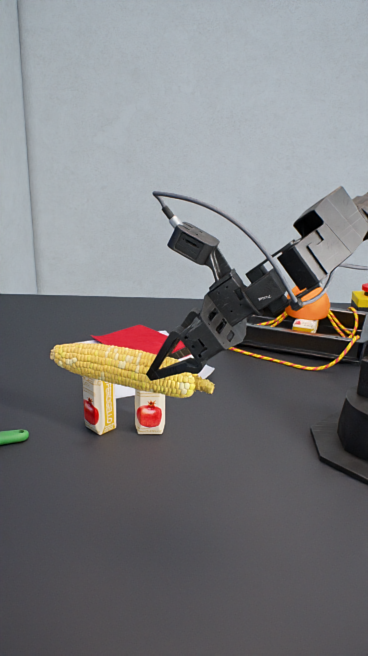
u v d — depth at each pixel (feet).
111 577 2.058
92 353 2.212
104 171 8.200
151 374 2.152
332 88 7.687
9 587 2.002
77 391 3.414
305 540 2.254
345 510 2.428
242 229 1.845
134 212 8.398
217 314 2.023
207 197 8.280
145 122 7.938
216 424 3.084
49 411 3.183
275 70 7.634
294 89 7.711
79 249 8.629
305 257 1.922
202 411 3.215
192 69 7.668
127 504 2.446
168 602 1.956
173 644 1.798
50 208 8.421
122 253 8.627
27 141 8.086
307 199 8.236
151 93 7.798
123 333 4.297
